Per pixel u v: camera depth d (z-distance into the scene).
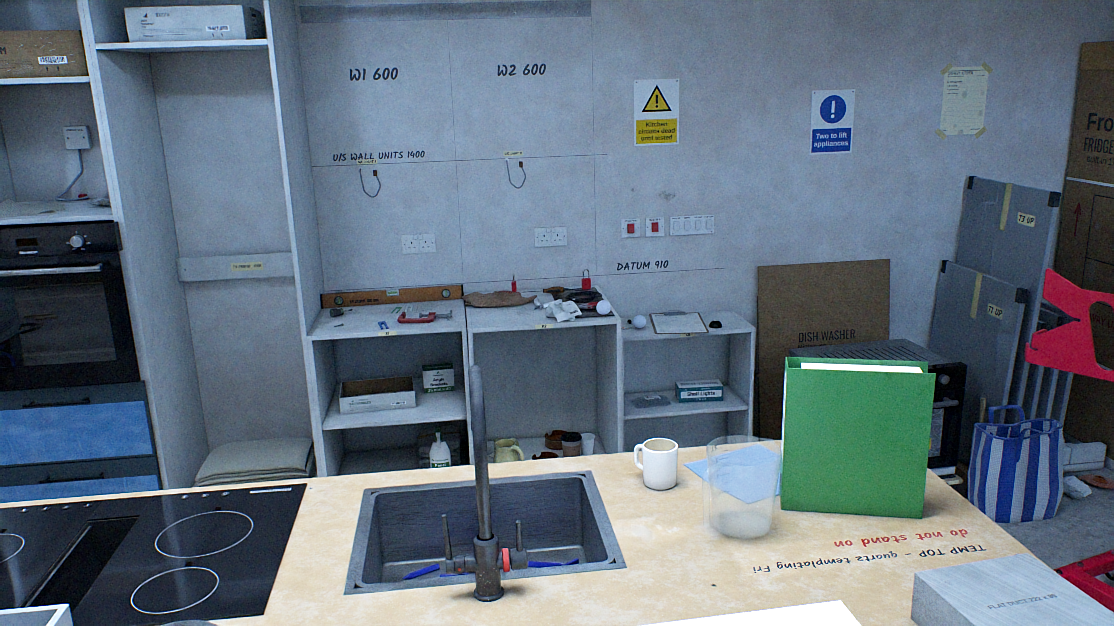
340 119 3.646
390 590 1.622
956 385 3.539
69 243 3.066
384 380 3.730
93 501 1.995
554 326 3.404
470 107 3.700
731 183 3.931
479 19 3.611
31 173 3.551
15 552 1.786
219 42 2.995
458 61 3.644
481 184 3.792
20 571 1.715
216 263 3.680
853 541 1.742
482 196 3.806
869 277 4.095
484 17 3.607
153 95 3.505
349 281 3.831
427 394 3.721
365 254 3.809
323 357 3.563
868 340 4.139
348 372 3.889
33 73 3.049
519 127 3.748
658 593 1.589
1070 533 3.440
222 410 3.913
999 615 1.351
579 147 3.803
